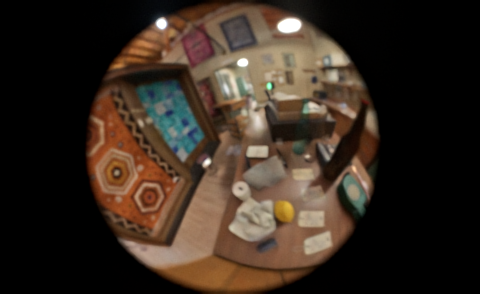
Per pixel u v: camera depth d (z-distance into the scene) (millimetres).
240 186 254
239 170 375
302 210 161
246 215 205
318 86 1317
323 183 181
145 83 729
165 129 1247
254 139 525
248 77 4061
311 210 145
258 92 2166
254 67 1679
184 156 1656
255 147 443
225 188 1256
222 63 1750
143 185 608
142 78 582
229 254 123
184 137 1683
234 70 3917
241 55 1499
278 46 1048
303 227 121
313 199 166
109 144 280
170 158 1125
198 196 1246
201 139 2250
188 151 1769
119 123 377
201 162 1330
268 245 102
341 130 699
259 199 247
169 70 921
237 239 160
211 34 1061
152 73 660
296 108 317
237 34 1004
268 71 1649
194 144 1963
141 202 515
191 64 1785
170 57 1561
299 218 147
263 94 2165
